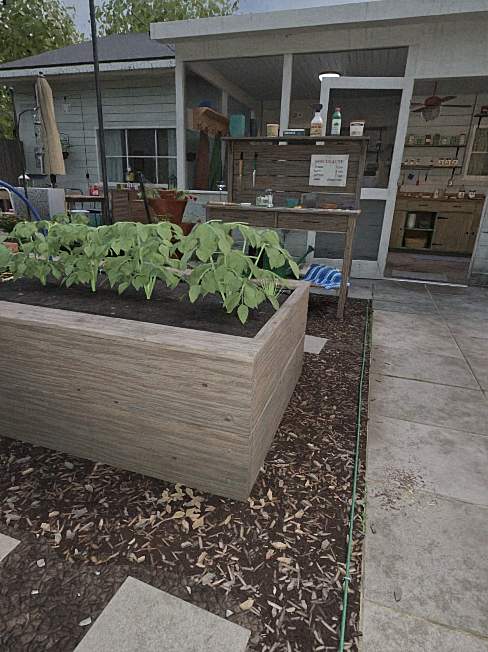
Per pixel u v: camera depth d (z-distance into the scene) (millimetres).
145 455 1281
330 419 1680
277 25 3883
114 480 1287
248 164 3414
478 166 6573
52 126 6125
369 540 1097
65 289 1779
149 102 7819
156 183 8535
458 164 6512
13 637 832
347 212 2769
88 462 1366
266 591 948
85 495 1212
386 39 3855
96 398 1272
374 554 1054
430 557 1052
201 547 1058
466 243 6304
